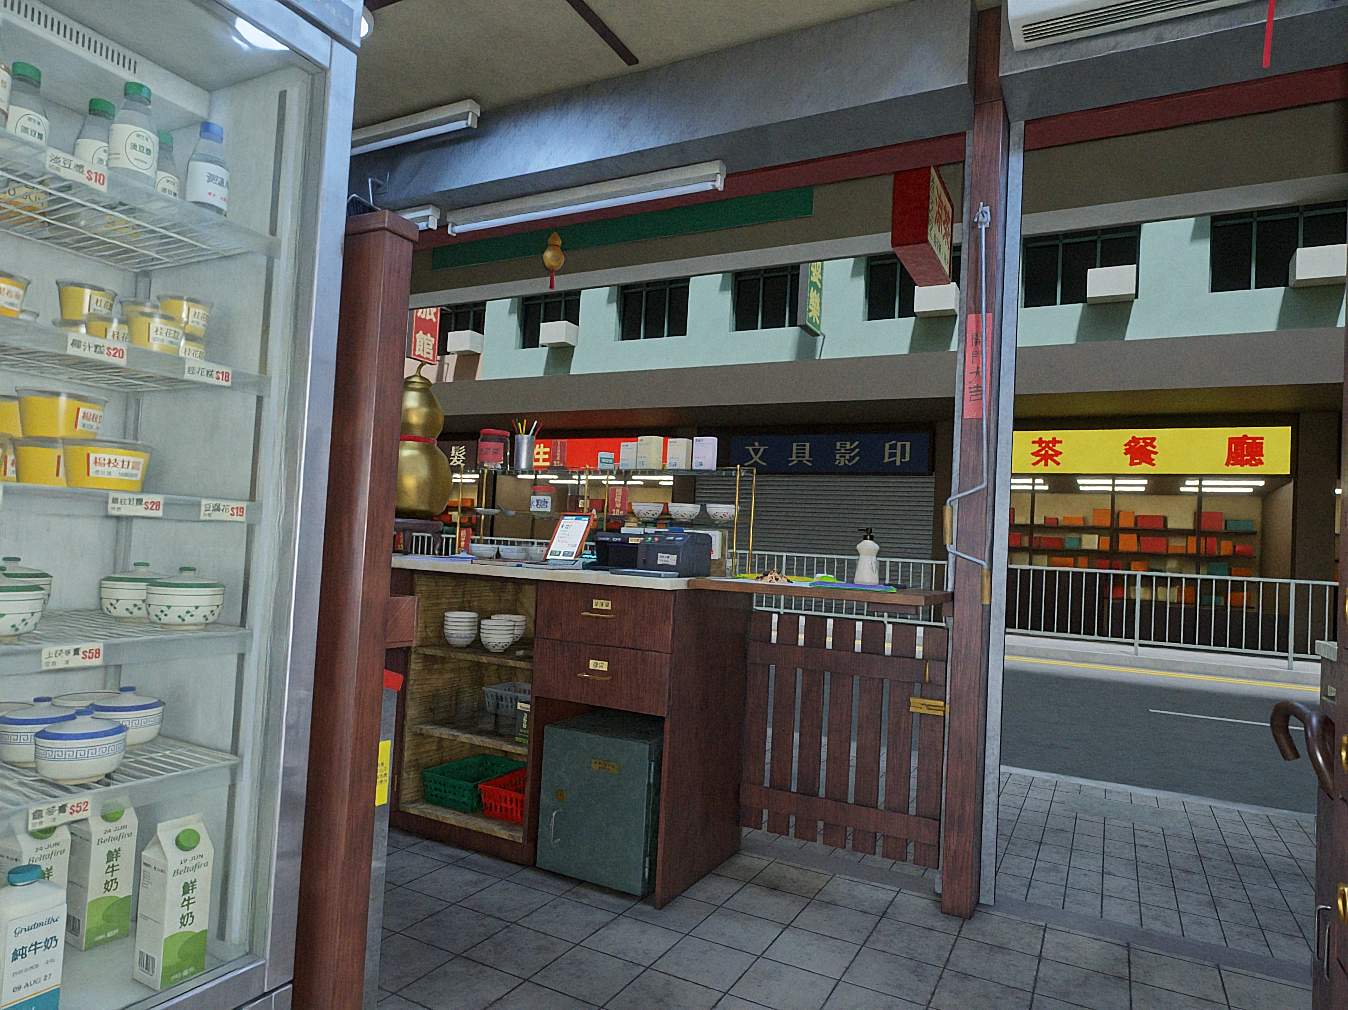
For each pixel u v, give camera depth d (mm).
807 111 2518
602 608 2359
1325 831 1690
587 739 2378
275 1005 1259
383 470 1336
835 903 2348
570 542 2799
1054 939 2195
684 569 2377
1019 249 2489
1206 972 2057
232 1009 1208
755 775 2679
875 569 2480
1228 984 2003
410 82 2963
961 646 2335
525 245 3776
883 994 1871
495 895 2280
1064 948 2146
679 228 3402
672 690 2267
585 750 2379
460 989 1797
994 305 2347
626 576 2302
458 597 2905
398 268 1351
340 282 1320
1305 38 2034
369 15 2550
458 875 2401
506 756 3164
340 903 1287
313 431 1284
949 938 2168
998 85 2376
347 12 1310
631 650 2307
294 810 1274
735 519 2651
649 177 2950
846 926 2206
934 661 2425
